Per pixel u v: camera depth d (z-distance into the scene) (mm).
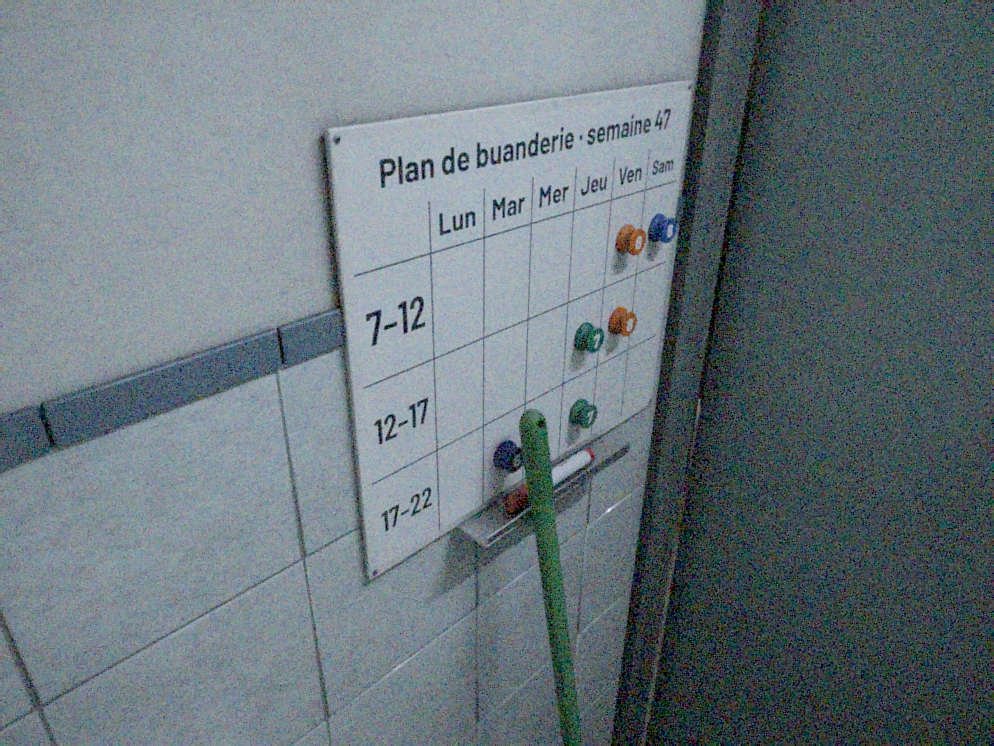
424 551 729
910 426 904
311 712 686
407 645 762
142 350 454
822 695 1134
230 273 479
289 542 594
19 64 361
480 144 587
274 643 620
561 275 724
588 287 765
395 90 524
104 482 463
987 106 742
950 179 785
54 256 401
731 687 1250
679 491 1114
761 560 1117
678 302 911
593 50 662
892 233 839
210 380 488
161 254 442
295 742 687
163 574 518
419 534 700
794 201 896
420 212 565
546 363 757
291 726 672
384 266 557
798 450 1012
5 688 462
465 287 630
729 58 788
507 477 776
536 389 759
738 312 995
